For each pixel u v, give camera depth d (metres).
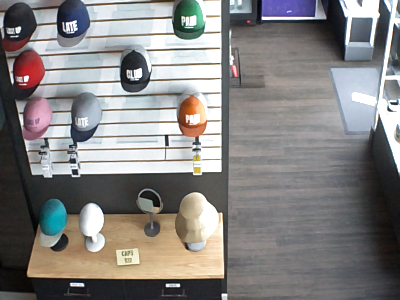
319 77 5.735
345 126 5.180
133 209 3.432
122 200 3.393
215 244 3.241
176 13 2.502
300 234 4.319
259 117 5.315
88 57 2.829
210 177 3.285
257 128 5.206
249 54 6.058
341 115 5.295
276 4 6.334
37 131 2.831
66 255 3.211
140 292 3.200
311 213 4.463
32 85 2.690
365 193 4.587
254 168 4.844
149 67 2.695
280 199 4.583
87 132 2.815
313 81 5.689
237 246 4.265
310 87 5.620
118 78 2.897
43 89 2.935
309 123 5.233
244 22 6.401
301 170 4.806
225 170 3.255
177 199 3.382
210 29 2.739
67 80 2.904
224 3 2.686
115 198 3.385
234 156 4.956
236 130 5.196
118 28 2.739
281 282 4.018
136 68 2.628
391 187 4.373
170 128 3.068
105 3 2.679
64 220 3.142
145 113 3.016
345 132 5.125
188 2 2.483
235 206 4.549
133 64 2.622
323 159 4.890
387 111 4.572
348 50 5.848
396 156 4.240
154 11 2.688
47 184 3.332
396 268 4.041
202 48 2.812
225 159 3.211
